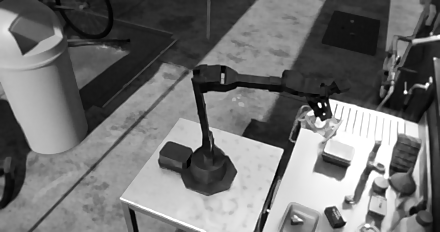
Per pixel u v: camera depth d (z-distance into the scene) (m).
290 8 4.660
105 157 2.530
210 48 3.764
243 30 4.114
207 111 2.972
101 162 2.492
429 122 1.534
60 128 2.423
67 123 2.445
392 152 1.459
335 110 1.758
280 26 4.240
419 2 5.091
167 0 4.673
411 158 1.394
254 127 2.847
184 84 3.249
